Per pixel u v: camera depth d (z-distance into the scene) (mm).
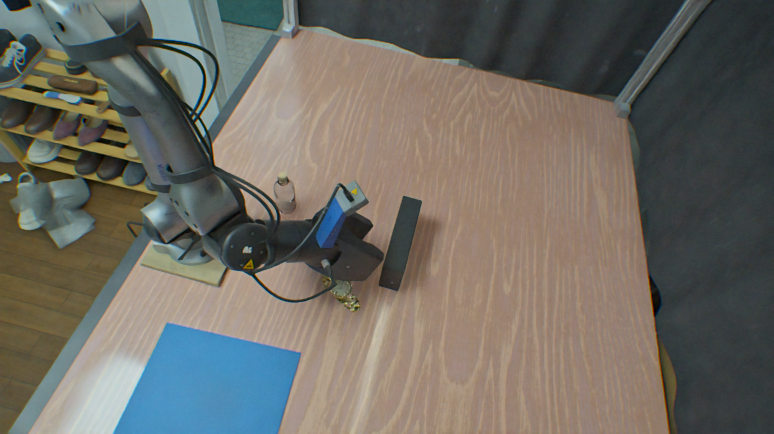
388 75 1129
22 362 1458
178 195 501
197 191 501
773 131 661
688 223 790
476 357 733
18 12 1538
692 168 827
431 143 1006
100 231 1763
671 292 808
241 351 697
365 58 1159
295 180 906
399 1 1100
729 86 774
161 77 411
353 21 1160
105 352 678
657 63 1018
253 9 2730
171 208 658
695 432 658
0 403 1383
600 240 898
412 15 1111
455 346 740
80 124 1696
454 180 949
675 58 970
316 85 1079
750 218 655
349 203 579
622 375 740
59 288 1614
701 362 697
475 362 728
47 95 1464
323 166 935
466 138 1027
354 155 961
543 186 966
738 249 674
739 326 632
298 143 965
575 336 772
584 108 1134
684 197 836
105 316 709
